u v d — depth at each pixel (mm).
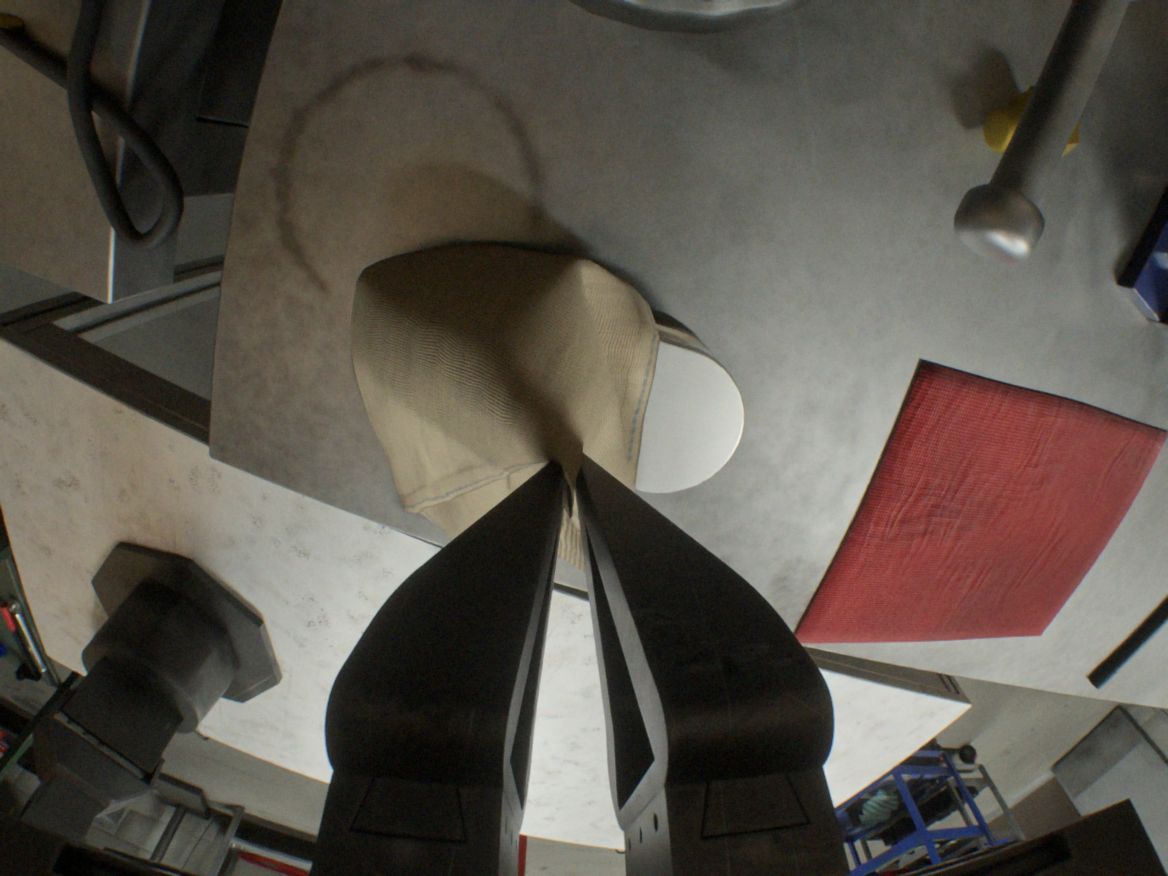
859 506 186
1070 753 2307
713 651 54
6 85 101
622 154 130
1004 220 72
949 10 105
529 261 117
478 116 124
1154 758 1765
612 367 126
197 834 2300
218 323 148
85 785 231
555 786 516
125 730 288
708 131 126
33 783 1952
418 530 187
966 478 179
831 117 123
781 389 163
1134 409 167
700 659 53
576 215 137
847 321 152
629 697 81
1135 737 1920
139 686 317
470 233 139
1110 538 202
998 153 124
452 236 139
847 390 163
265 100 117
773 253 142
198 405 336
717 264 144
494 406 105
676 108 124
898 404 165
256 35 181
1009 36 107
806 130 125
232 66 178
